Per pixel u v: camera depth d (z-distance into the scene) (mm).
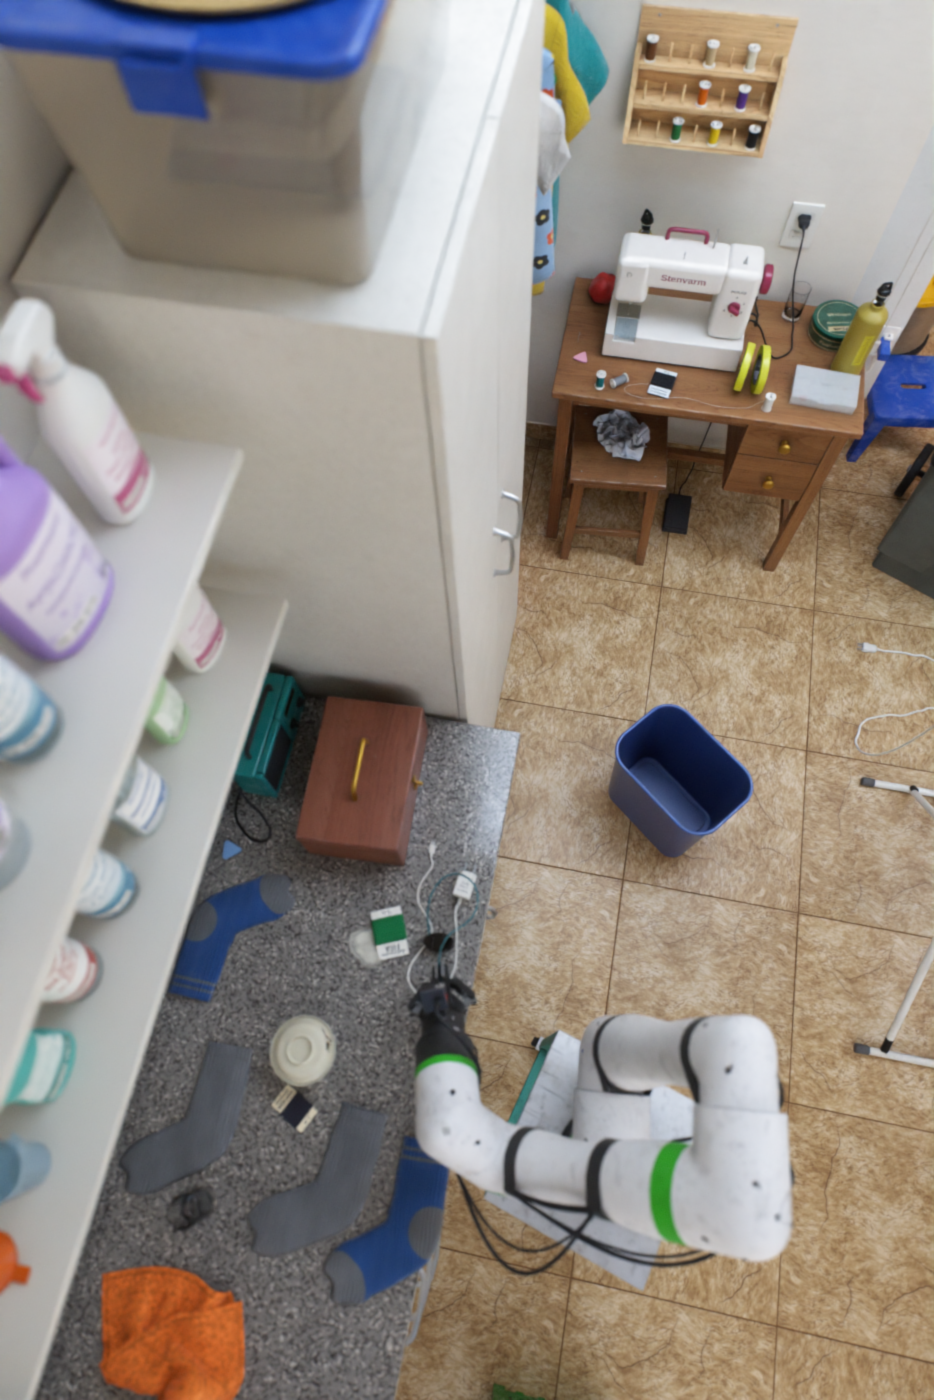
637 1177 1166
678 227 2165
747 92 1982
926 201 2186
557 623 2960
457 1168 1318
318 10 719
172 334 959
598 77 1953
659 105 2039
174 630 939
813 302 2514
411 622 1491
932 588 2924
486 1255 2241
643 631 2940
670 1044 1271
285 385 999
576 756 2770
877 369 2687
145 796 1158
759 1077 1132
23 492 782
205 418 1085
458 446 1137
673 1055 1256
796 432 2394
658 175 2259
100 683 908
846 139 2088
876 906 2564
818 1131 2335
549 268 2156
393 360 929
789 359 2421
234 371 994
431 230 948
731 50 1954
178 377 1023
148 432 1135
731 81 2012
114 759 874
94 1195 1053
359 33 700
